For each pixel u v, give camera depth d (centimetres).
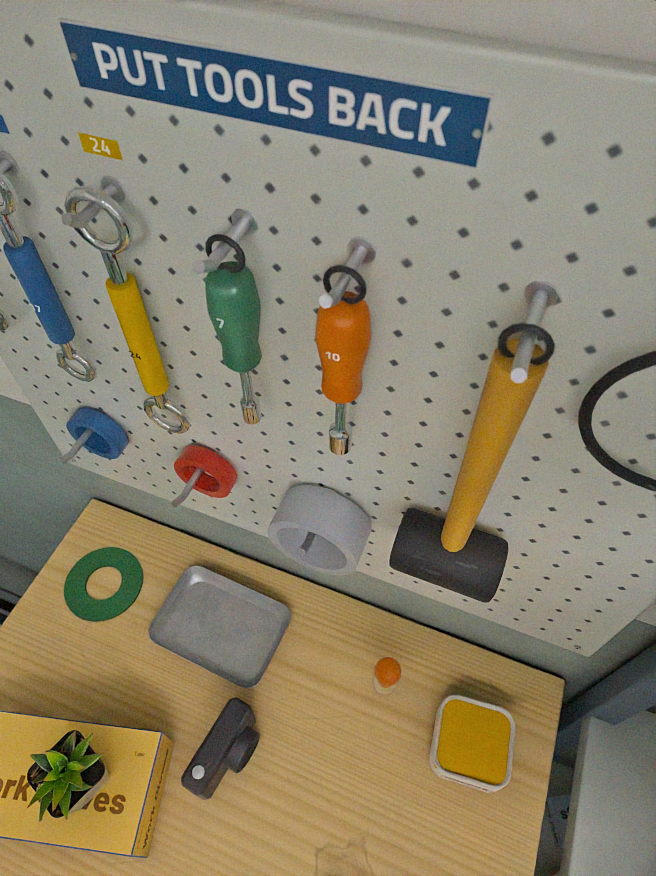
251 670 80.5
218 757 69.4
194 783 67.9
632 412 39.3
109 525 93.7
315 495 60.9
